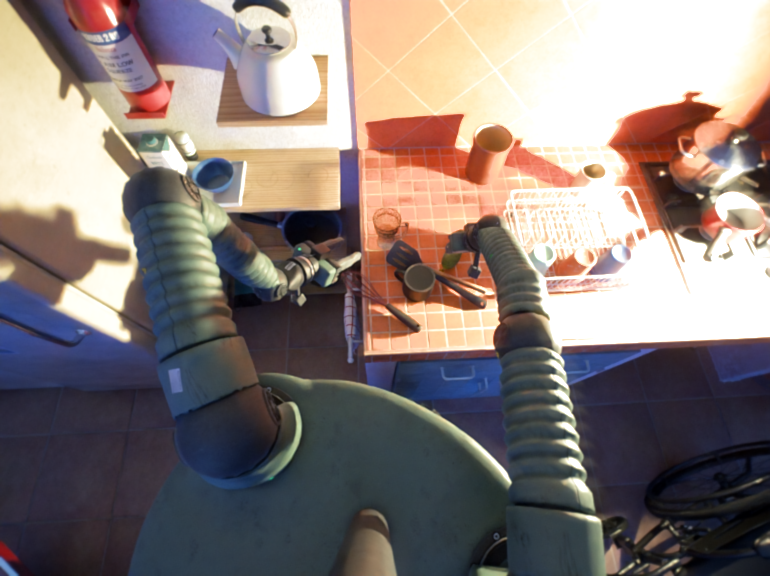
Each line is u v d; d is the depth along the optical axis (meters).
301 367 1.980
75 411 1.859
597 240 1.248
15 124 0.826
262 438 0.425
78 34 0.973
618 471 1.827
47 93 0.914
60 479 1.740
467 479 0.535
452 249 0.937
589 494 0.419
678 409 1.953
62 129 0.957
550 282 1.087
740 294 1.185
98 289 1.065
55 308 0.929
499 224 0.784
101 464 1.770
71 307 0.966
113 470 1.762
